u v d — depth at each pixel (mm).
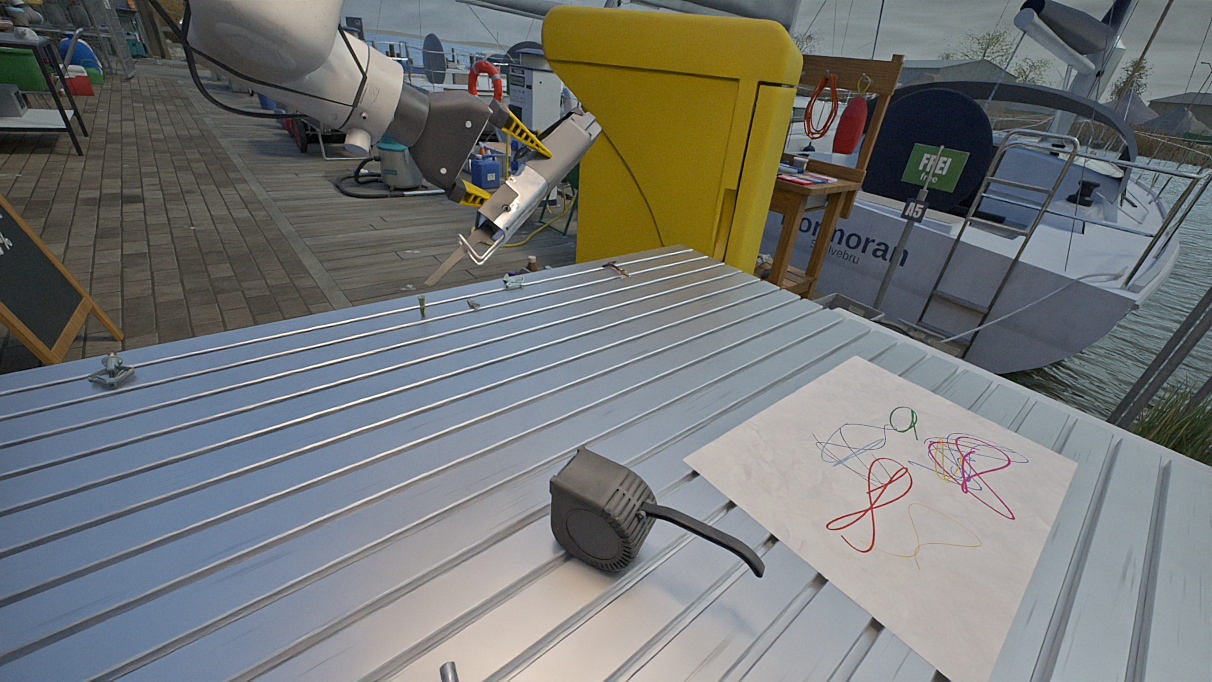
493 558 400
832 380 708
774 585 408
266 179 4026
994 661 372
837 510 489
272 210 3392
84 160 3918
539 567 399
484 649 339
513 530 436
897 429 621
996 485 549
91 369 546
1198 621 424
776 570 421
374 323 702
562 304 828
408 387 586
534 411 570
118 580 351
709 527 360
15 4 3745
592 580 393
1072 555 474
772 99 1234
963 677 359
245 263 2618
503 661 334
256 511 413
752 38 1190
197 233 2896
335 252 2881
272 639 329
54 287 1643
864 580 422
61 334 1570
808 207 2488
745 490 498
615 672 337
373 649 331
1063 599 442
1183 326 1969
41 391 507
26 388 511
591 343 722
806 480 521
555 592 381
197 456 457
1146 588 463
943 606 408
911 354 811
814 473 532
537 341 710
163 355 583
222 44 308
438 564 391
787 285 2589
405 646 335
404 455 487
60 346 1537
